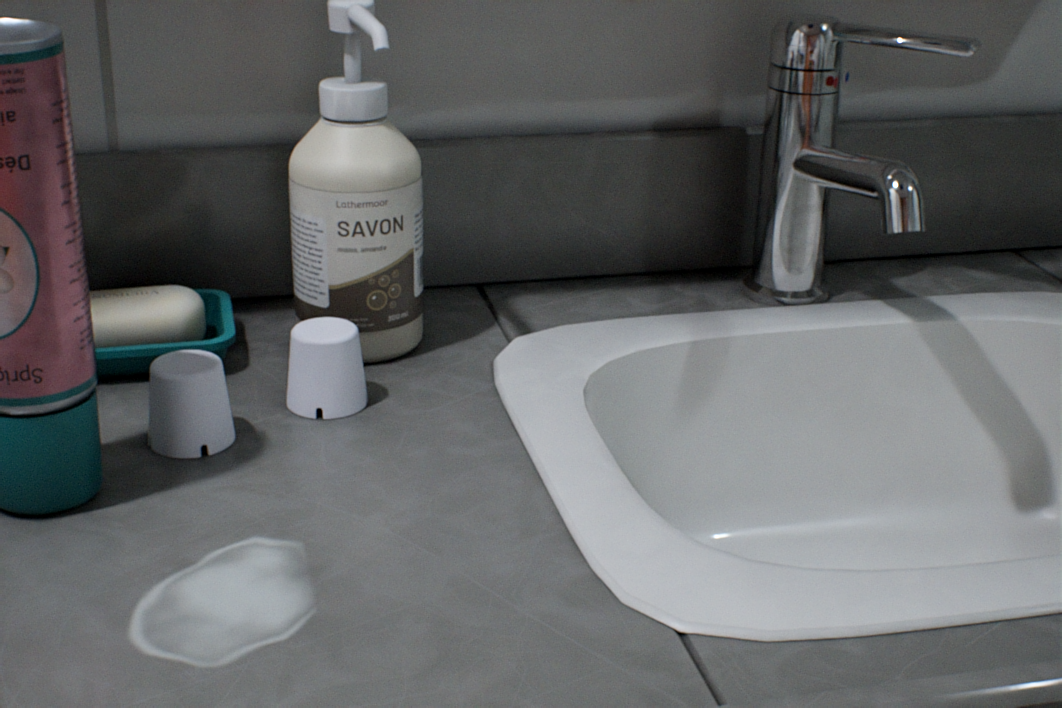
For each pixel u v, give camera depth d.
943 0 0.908
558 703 0.517
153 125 0.826
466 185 0.867
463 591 0.582
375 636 0.552
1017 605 0.573
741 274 0.924
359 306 0.766
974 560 0.846
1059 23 0.933
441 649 0.545
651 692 0.524
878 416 0.861
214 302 0.819
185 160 0.823
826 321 0.841
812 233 0.862
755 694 0.524
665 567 0.593
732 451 0.844
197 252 0.845
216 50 0.818
